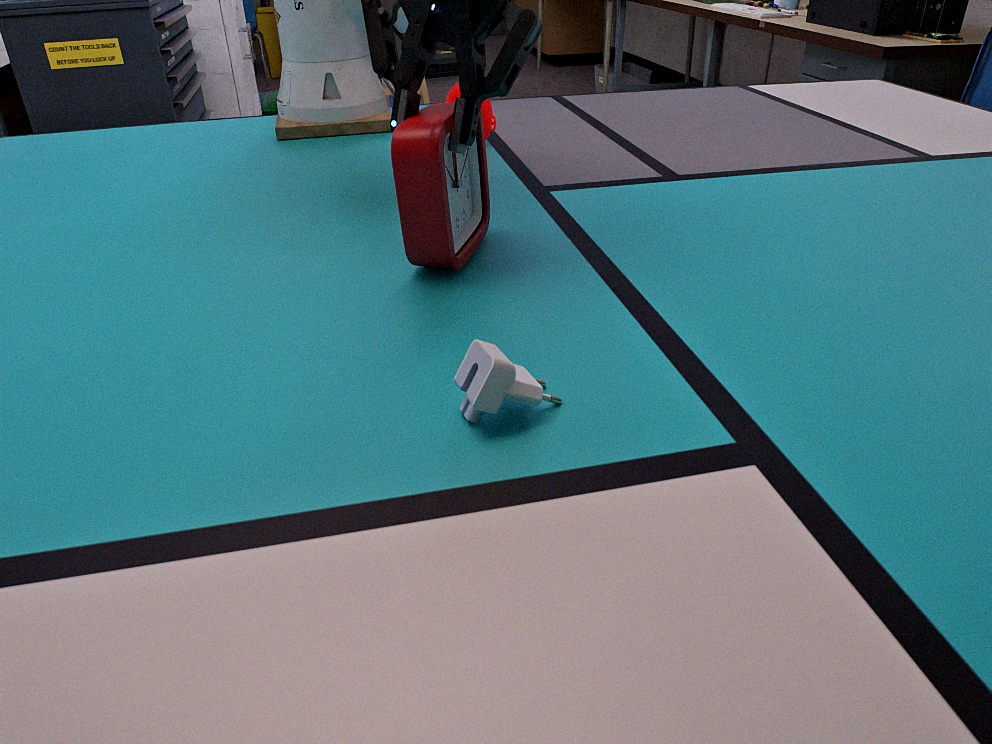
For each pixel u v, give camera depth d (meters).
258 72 6.267
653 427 0.383
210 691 0.254
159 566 0.305
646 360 0.441
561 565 0.302
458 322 0.487
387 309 0.506
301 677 0.258
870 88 1.153
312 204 0.700
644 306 0.503
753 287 0.526
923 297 0.509
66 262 0.591
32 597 0.290
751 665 0.259
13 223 0.676
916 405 0.396
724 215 0.655
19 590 0.294
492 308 0.504
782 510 0.327
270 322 0.492
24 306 0.522
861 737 0.234
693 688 0.252
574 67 6.152
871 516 0.323
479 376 0.373
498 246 0.600
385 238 0.620
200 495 0.343
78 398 0.416
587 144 0.871
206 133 0.959
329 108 0.910
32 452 0.373
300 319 0.495
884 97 1.093
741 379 0.421
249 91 3.102
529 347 0.457
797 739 0.235
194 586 0.295
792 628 0.272
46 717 0.245
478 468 0.357
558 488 0.343
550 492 0.341
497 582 0.295
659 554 0.306
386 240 0.616
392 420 0.393
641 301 0.510
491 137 0.907
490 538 0.316
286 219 0.666
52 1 1.904
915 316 0.485
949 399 0.400
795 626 0.273
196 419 0.396
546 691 0.252
